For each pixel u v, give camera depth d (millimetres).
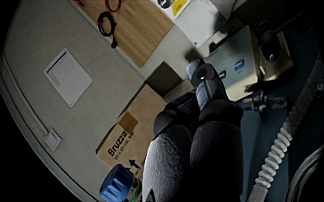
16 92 594
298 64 190
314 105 125
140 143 516
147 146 525
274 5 287
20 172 2823
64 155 690
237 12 378
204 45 647
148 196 63
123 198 169
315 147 97
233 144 57
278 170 136
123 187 174
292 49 222
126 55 996
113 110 905
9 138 1827
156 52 836
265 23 265
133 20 740
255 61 261
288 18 279
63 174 645
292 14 261
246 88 276
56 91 752
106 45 988
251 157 194
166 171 60
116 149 477
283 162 136
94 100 862
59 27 837
